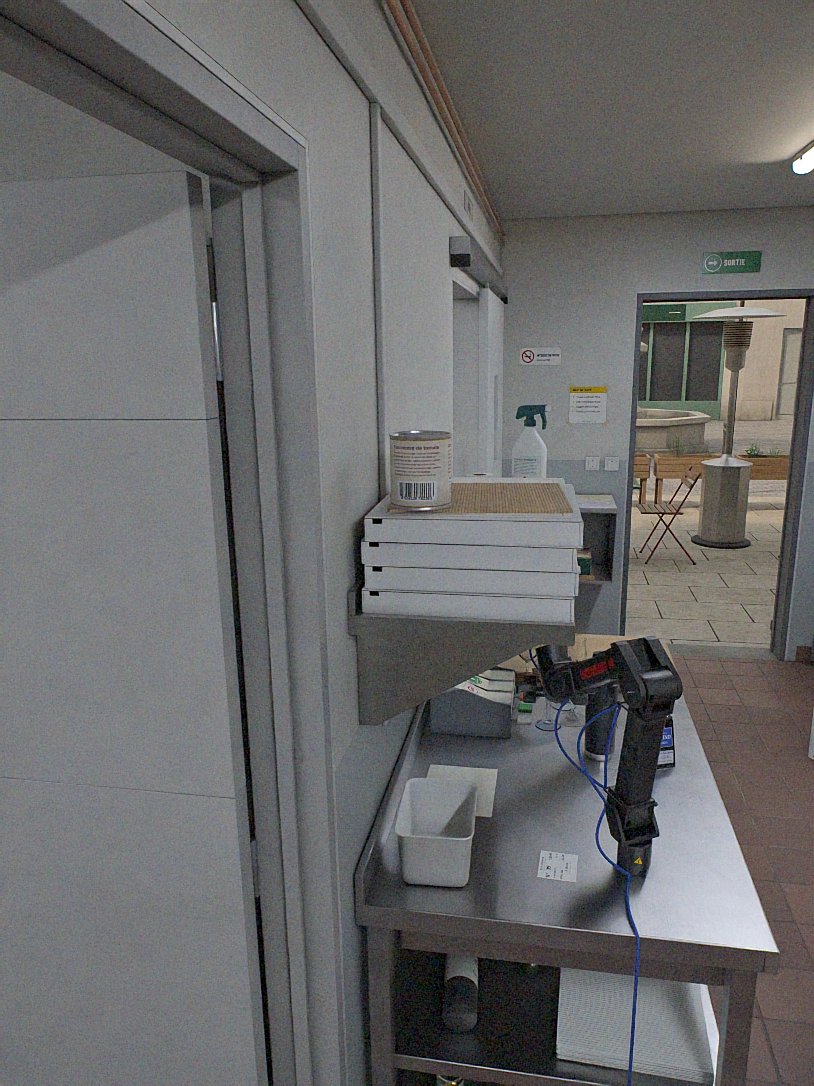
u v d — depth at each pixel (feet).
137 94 2.198
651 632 16.915
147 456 3.373
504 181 11.074
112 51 1.886
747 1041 4.237
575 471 15.096
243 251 3.256
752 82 7.096
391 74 4.795
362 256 4.207
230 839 3.780
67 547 3.551
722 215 13.592
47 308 3.291
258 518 3.533
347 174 3.862
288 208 3.182
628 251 13.995
